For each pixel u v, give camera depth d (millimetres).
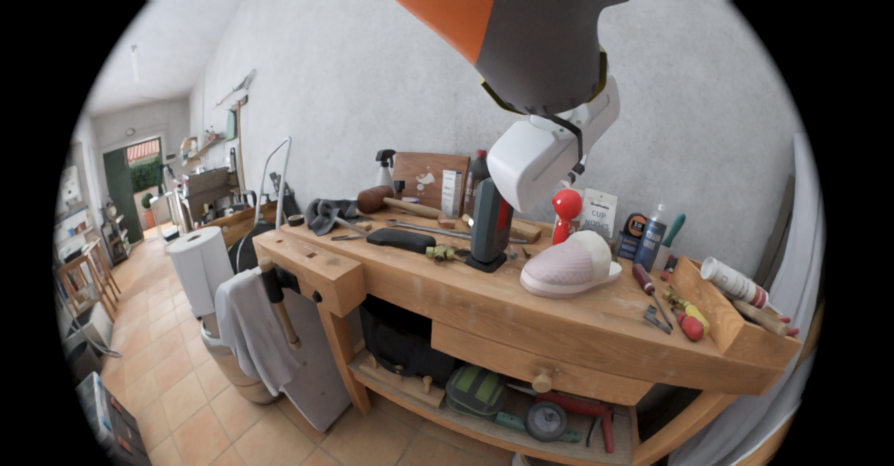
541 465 573
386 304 826
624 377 282
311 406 706
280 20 765
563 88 116
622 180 549
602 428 484
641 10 256
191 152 2194
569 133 174
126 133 1204
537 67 105
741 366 147
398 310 939
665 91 358
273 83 1004
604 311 308
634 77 392
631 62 373
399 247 463
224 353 595
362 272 413
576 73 104
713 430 254
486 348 385
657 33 272
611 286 375
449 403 604
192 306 486
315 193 1166
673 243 519
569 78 108
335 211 531
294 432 724
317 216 573
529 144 186
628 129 478
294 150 1122
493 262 406
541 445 475
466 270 403
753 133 203
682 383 225
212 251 536
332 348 688
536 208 718
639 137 468
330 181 1076
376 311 779
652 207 526
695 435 317
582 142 188
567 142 197
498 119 652
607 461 383
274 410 788
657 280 404
